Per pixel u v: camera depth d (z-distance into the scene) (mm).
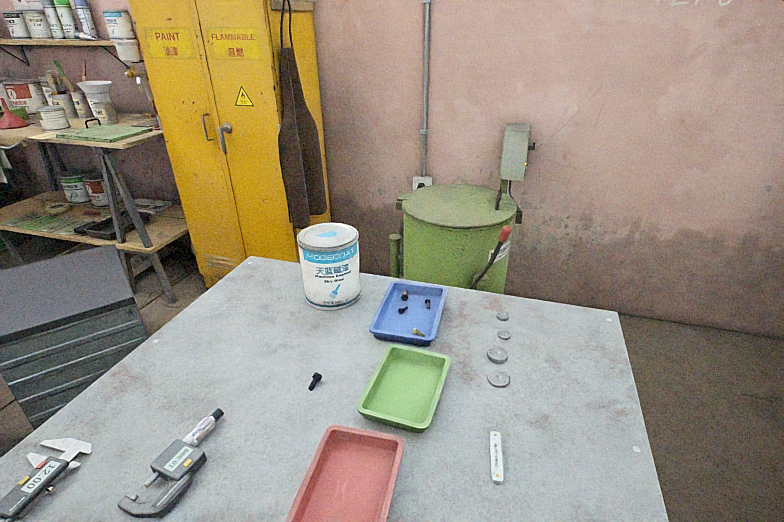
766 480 1318
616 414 570
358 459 511
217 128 1784
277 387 615
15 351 1042
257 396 601
